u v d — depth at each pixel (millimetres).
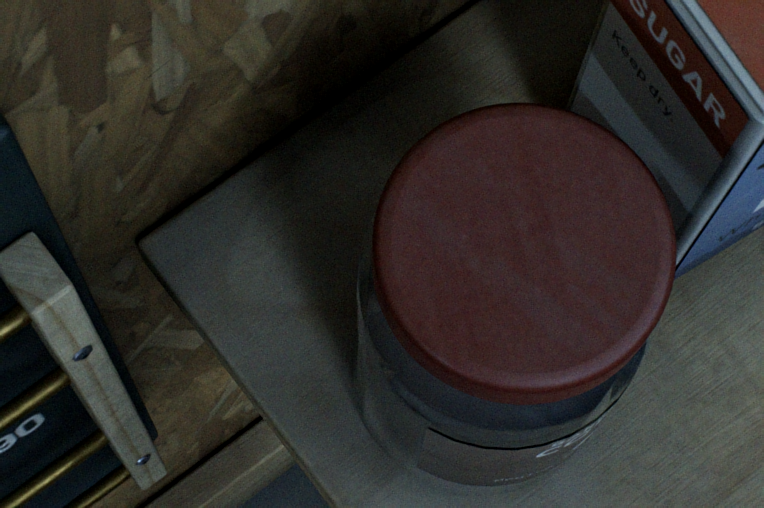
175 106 443
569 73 521
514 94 518
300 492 901
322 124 514
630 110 439
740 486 485
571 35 525
